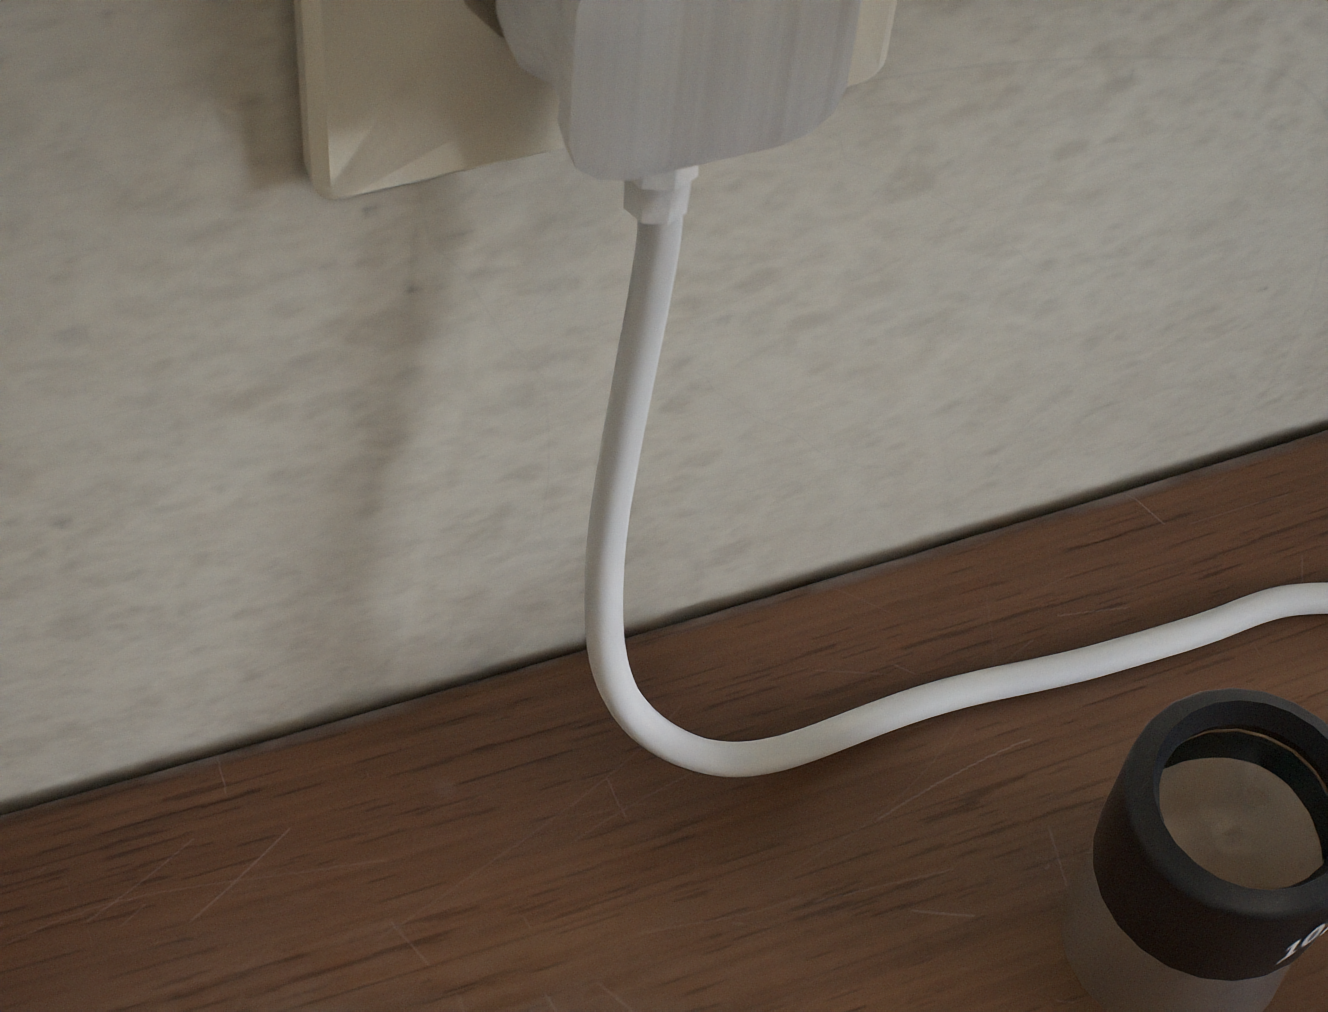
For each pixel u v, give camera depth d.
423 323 0.321
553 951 0.363
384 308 0.316
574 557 0.384
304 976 0.357
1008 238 0.359
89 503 0.324
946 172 0.340
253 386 0.318
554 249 0.320
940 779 0.388
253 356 0.313
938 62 0.319
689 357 0.352
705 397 0.362
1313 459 0.439
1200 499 0.431
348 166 0.278
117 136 0.271
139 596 0.346
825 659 0.402
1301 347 0.424
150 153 0.275
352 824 0.375
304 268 0.303
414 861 0.371
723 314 0.347
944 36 0.315
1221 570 0.420
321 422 0.330
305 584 0.360
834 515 0.406
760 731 0.392
